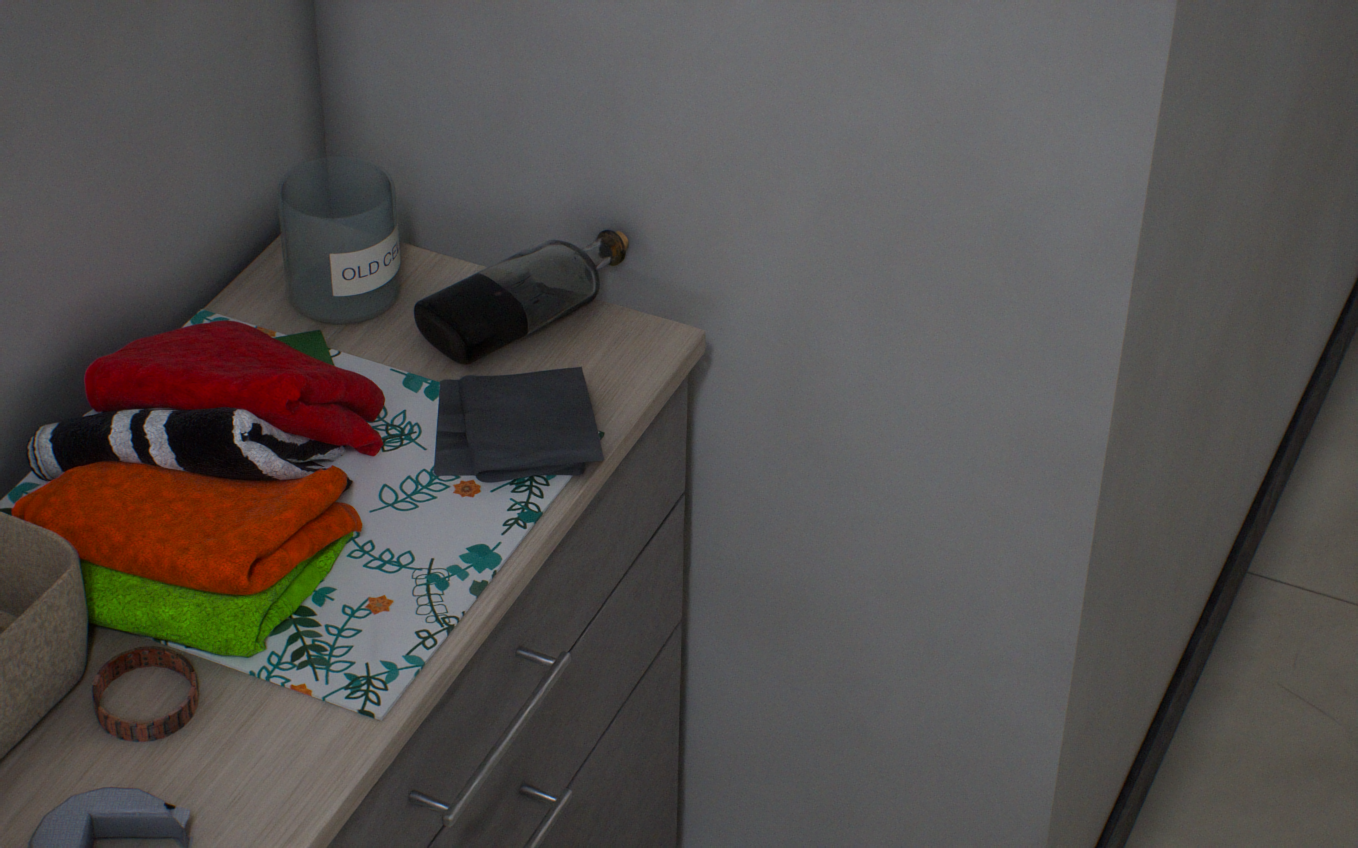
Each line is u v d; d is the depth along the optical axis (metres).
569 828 2.157
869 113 1.977
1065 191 1.942
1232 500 2.881
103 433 1.852
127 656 1.767
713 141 2.055
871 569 2.244
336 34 2.160
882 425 2.147
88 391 1.924
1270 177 2.457
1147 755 2.741
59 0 1.826
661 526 2.161
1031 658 2.223
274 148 2.156
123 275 1.998
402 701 1.757
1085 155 1.917
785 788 2.451
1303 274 2.891
